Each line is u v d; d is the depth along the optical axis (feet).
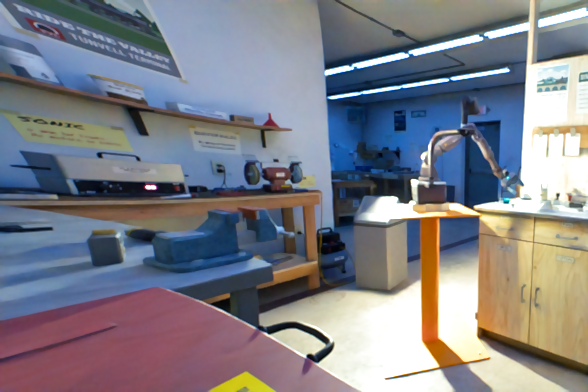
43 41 7.422
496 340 6.905
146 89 7.941
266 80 9.459
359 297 8.934
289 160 10.182
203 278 2.363
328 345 1.323
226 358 1.258
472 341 6.767
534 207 5.897
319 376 1.134
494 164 6.309
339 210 19.252
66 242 3.441
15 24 7.330
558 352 5.888
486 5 10.453
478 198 24.341
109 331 1.558
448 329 7.230
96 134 7.606
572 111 7.200
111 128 7.689
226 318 1.552
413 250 13.803
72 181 6.374
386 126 27.571
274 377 1.136
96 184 6.479
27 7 7.399
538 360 6.240
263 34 9.376
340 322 7.532
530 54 7.574
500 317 6.492
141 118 7.844
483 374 5.786
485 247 6.467
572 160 7.338
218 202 7.147
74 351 1.458
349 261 12.120
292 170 9.103
